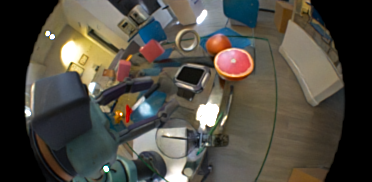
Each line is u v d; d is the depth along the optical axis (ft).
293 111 1.702
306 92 1.386
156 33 2.644
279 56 2.393
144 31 2.699
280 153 1.560
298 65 1.547
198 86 0.773
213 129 0.688
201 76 0.790
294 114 1.654
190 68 0.881
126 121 1.218
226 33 2.253
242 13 1.352
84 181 0.264
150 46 1.059
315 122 0.972
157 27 2.379
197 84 0.780
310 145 0.887
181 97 0.927
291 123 1.648
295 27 0.891
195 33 0.932
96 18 2.900
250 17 1.217
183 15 5.513
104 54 8.186
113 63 4.691
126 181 0.628
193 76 0.829
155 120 0.243
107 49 7.629
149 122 0.225
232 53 0.708
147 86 0.379
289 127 1.656
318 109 0.958
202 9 5.935
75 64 5.140
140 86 0.335
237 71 0.635
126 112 1.296
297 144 1.279
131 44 3.882
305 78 1.341
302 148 1.092
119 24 3.589
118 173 0.595
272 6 2.431
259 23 3.314
